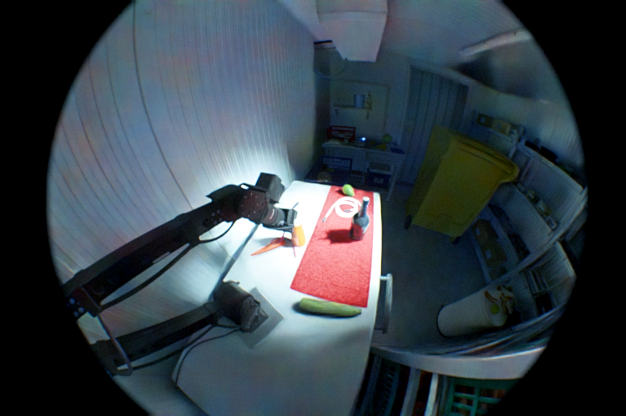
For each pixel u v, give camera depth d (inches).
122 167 5.83
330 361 10.24
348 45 25.80
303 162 55.42
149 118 7.38
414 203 63.46
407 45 32.24
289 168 43.16
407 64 46.93
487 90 31.49
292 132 41.52
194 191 15.93
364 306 15.37
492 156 23.21
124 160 5.91
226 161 20.97
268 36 18.02
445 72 40.02
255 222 12.12
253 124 24.98
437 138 40.98
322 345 11.91
